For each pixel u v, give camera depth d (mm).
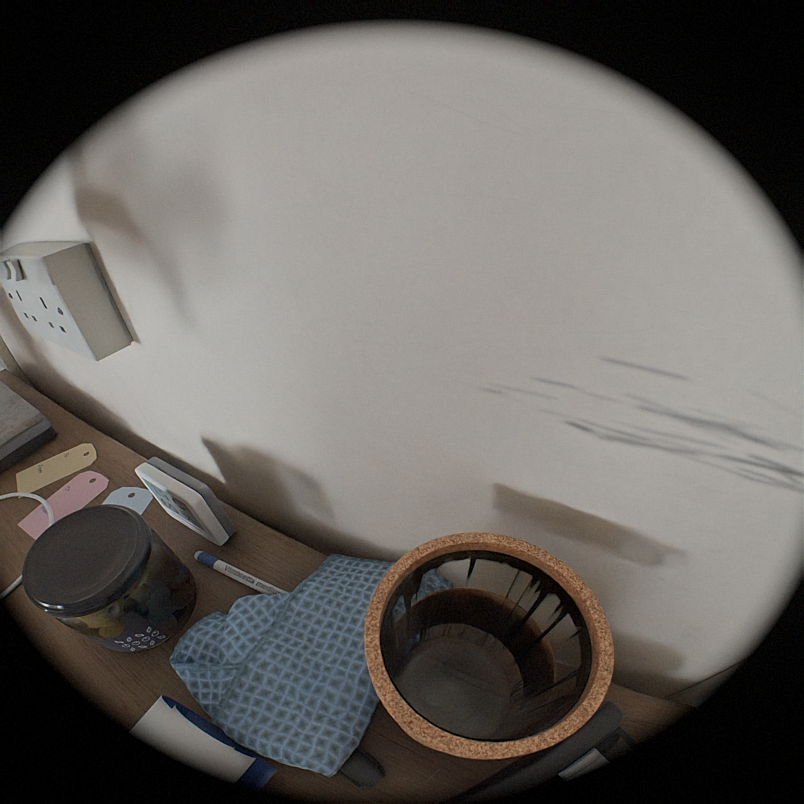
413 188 113
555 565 143
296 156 123
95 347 251
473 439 171
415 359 157
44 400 497
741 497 123
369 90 98
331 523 312
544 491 170
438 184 109
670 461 130
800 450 102
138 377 318
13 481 370
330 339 174
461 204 110
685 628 184
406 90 94
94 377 386
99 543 212
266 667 210
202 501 275
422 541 256
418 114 98
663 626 192
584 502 163
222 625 248
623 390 122
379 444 208
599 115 79
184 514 299
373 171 115
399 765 190
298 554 309
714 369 103
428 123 98
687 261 90
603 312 110
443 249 122
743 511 126
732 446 114
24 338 458
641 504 148
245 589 284
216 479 387
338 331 168
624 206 90
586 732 167
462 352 144
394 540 276
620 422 130
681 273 93
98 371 366
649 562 166
